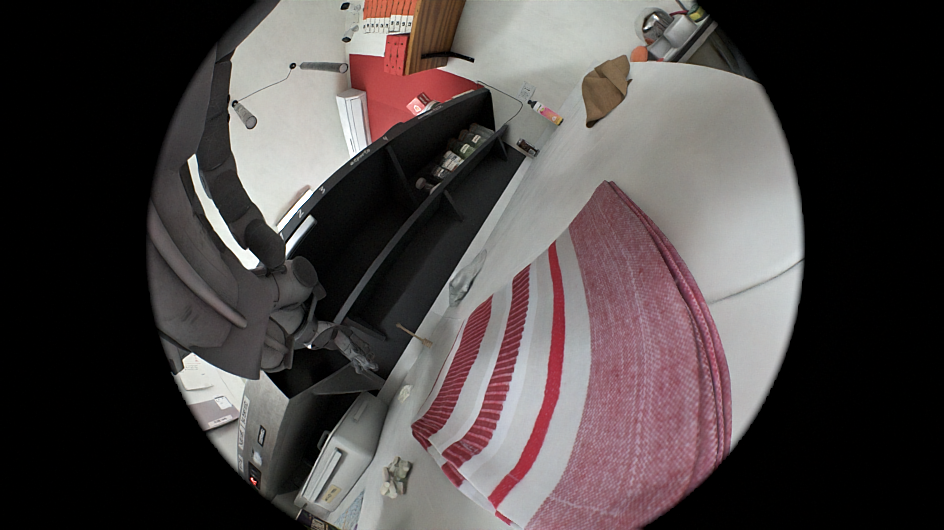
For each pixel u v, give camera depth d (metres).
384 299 0.599
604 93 0.167
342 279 0.572
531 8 0.343
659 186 0.063
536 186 0.427
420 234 0.729
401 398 0.293
